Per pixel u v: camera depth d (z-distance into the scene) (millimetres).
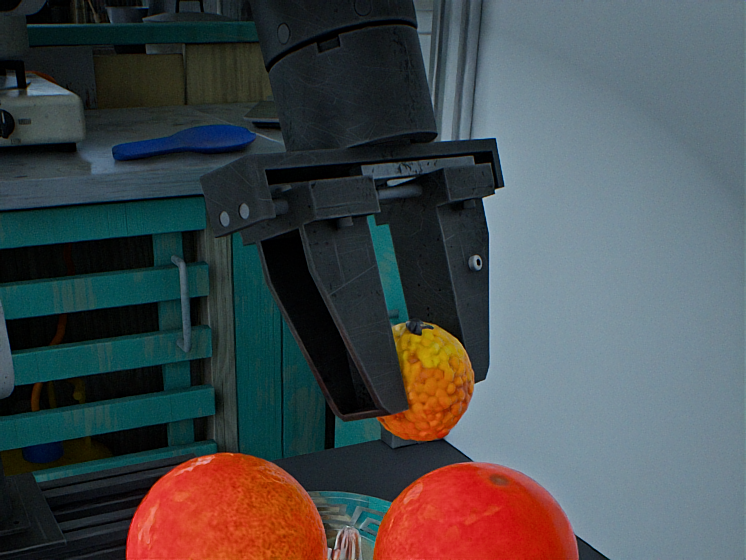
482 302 399
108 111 1699
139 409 1416
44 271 1802
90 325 1889
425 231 383
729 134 601
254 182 308
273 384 1516
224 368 1465
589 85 699
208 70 1814
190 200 1298
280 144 1417
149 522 345
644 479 738
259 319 1451
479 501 338
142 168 1246
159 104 1808
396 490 897
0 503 750
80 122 1309
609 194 705
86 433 1399
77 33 1664
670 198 654
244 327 1447
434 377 362
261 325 1457
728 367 642
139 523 351
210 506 337
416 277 393
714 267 634
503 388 878
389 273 1261
